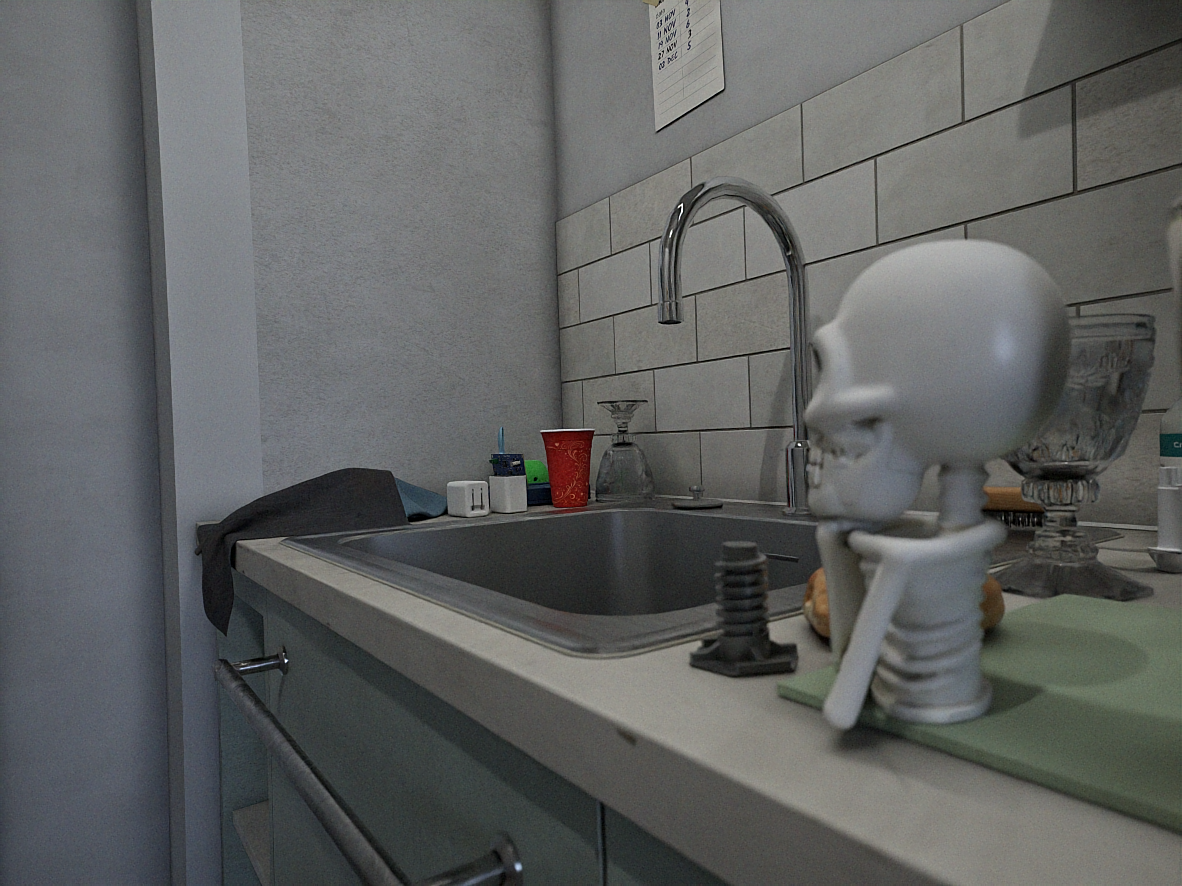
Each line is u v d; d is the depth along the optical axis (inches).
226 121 42.76
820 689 10.46
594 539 38.22
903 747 8.94
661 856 10.67
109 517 45.89
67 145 45.10
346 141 46.58
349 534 31.88
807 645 13.25
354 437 46.52
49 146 44.62
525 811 13.85
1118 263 26.20
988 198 29.66
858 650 8.68
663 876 10.65
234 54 43.08
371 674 20.68
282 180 44.39
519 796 14.02
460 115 51.04
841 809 7.53
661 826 9.41
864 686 8.69
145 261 47.19
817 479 10.05
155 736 47.12
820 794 7.85
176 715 43.34
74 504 44.93
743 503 40.40
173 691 44.27
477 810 15.49
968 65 30.18
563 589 36.92
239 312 42.92
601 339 50.89
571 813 12.57
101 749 45.55
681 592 36.42
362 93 47.22
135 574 46.61
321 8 45.90
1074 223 27.25
